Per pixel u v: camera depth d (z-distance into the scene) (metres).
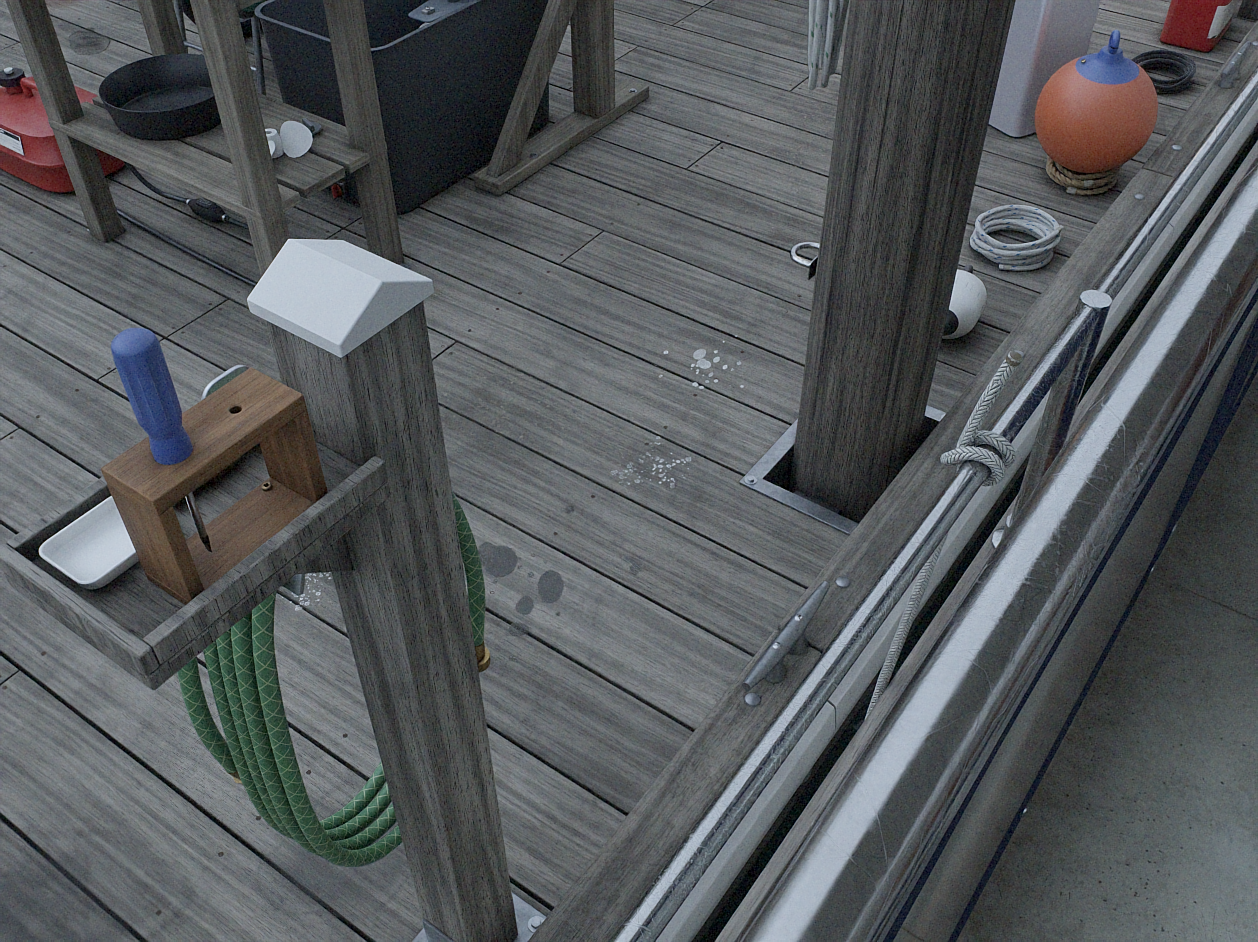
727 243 3.026
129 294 2.874
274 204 2.543
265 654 1.147
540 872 1.793
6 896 1.769
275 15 3.015
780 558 2.250
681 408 2.564
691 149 3.372
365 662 1.222
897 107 1.821
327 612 2.159
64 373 2.658
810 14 1.900
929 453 2.275
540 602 2.173
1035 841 0.953
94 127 2.801
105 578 0.874
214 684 1.228
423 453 1.035
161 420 0.785
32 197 3.197
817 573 2.223
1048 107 3.060
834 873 0.257
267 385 0.874
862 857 0.261
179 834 1.841
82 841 1.833
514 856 1.812
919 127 1.833
